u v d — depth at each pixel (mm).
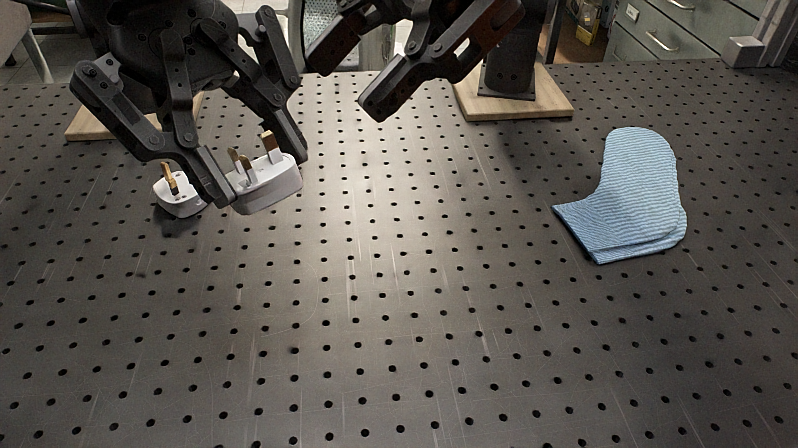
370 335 446
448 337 453
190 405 396
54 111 703
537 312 468
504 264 510
